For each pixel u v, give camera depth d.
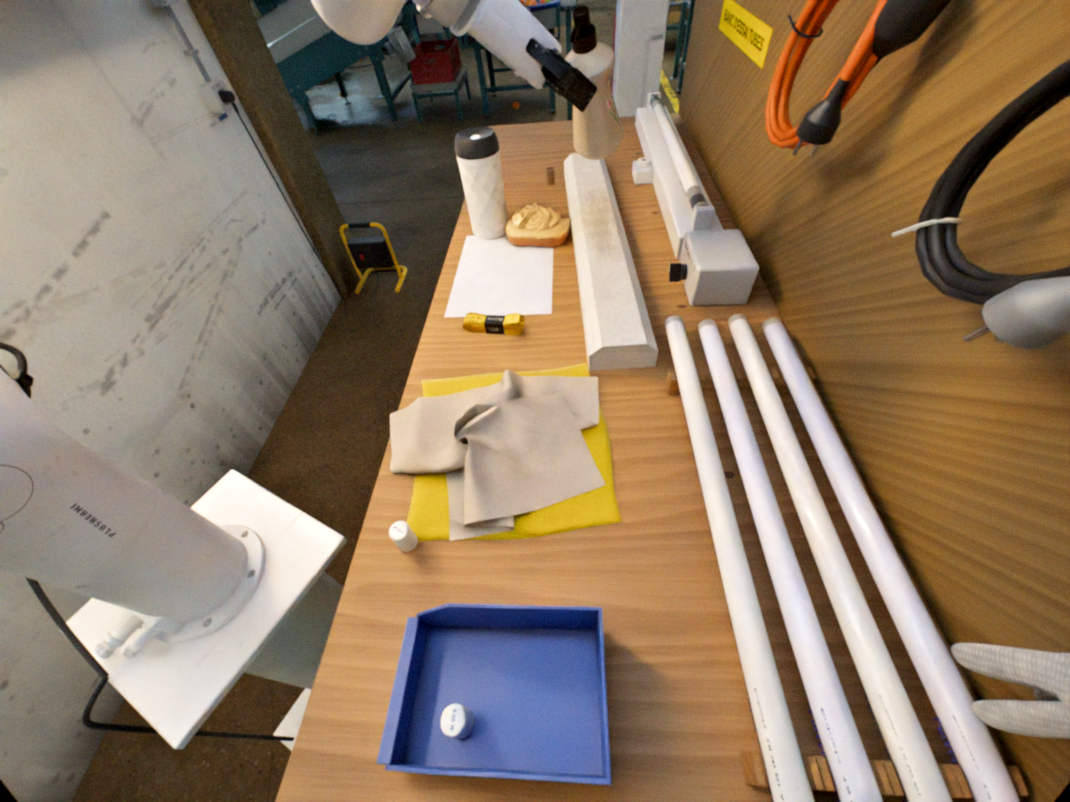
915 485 0.404
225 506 0.561
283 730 1.072
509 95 4.313
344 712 0.375
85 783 1.044
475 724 0.359
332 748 0.360
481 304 0.734
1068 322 0.228
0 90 0.927
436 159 3.388
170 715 0.417
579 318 0.692
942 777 0.297
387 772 0.347
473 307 0.730
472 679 0.380
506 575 0.441
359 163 3.457
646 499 0.483
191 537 0.425
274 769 1.035
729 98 0.851
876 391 0.453
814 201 0.562
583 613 0.353
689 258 0.682
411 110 4.238
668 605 0.411
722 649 0.384
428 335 0.693
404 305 2.189
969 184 0.296
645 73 1.567
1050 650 0.294
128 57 1.201
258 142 1.682
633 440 0.535
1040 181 0.296
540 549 0.456
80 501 0.330
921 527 0.399
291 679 0.613
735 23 0.815
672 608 0.409
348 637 0.413
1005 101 0.319
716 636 0.391
